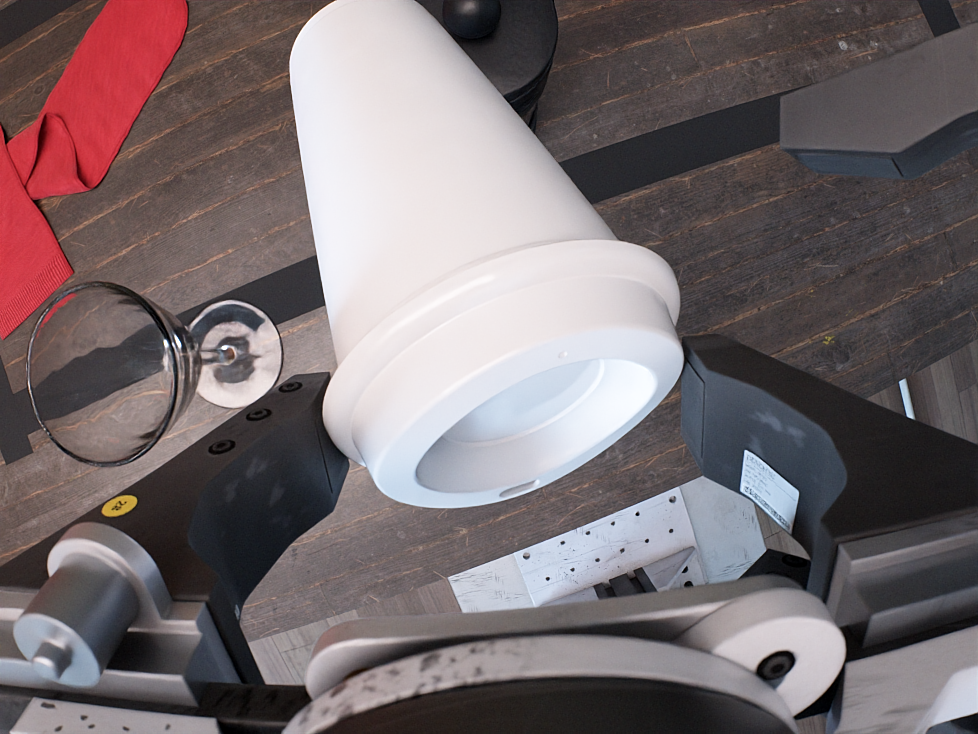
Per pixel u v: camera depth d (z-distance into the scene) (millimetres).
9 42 398
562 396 152
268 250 413
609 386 155
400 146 142
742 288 419
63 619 61
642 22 406
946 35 76
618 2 405
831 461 98
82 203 409
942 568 69
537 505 426
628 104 410
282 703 71
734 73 409
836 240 417
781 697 54
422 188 133
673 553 726
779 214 416
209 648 77
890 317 421
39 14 398
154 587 75
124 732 65
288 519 130
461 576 735
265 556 122
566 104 409
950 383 1208
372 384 123
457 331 115
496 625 56
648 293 129
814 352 422
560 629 55
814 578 82
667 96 410
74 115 402
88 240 411
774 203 415
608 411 161
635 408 155
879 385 424
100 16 397
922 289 420
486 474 164
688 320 420
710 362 133
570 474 425
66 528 95
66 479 421
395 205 134
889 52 408
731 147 412
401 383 119
